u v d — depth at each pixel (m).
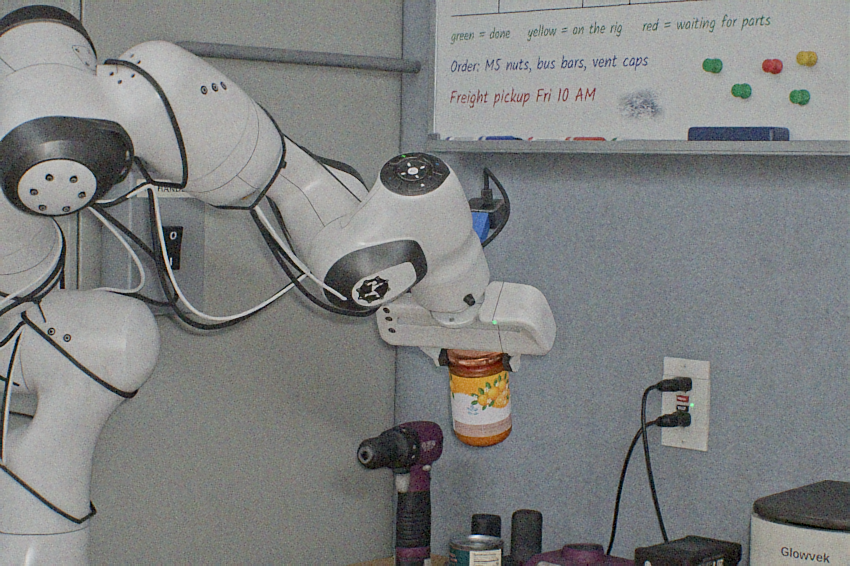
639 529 2.349
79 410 1.820
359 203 1.880
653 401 2.327
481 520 2.404
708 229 2.260
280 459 2.502
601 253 2.382
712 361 2.261
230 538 2.445
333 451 2.574
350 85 2.559
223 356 2.419
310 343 2.531
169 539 2.370
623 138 2.337
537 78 2.437
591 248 2.393
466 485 2.564
